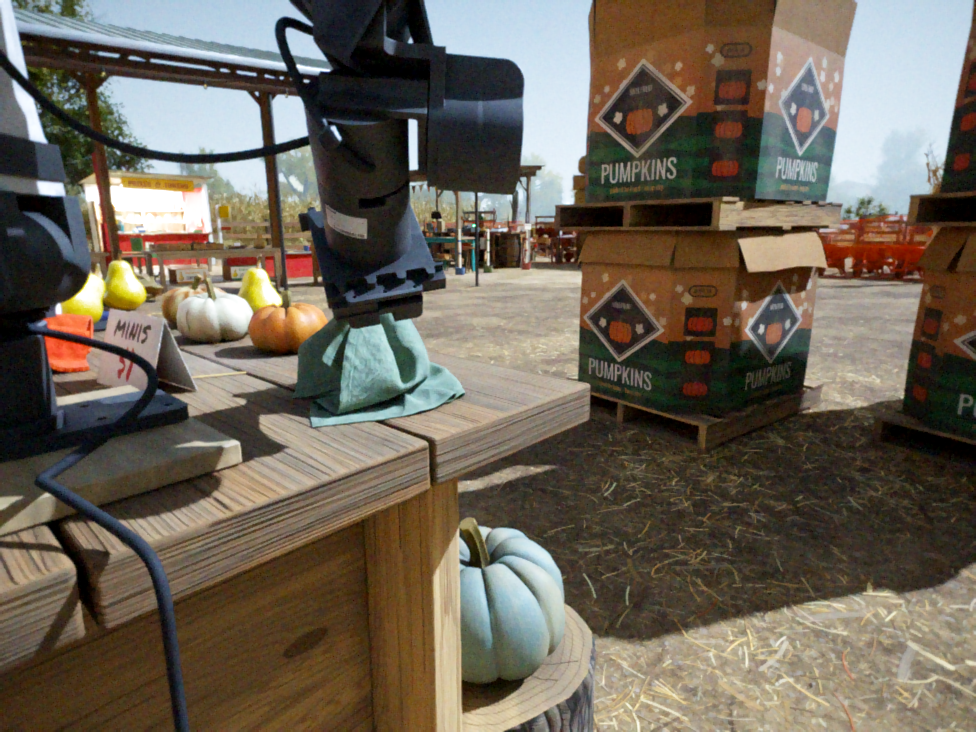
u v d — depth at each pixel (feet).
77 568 0.948
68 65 18.852
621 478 8.110
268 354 2.282
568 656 2.676
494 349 16.655
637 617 5.239
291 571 1.889
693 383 9.324
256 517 1.062
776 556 6.208
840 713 4.235
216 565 1.021
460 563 2.652
